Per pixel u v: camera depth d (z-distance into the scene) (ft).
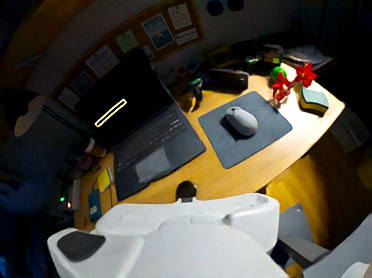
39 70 0.702
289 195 2.184
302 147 0.675
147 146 1.136
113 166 1.243
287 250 1.319
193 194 0.774
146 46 1.285
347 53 1.616
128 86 1.047
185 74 1.642
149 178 0.953
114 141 1.307
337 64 1.104
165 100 1.261
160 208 0.402
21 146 1.031
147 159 1.060
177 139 1.057
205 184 0.823
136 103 1.170
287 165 0.671
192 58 1.715
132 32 1.063
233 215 0.251
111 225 0.245
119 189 1.001
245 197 0.428
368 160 1.024
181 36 1.342
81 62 1.011
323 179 1.920
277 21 1.405
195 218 0.265
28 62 0.432
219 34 1.496
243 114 0.854
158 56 1.467
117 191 0.997
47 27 0.340
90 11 0.632
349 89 1.584
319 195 1.807
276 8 1.164
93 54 1.029
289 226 1.802
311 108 0.765
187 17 1.139
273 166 0.709
